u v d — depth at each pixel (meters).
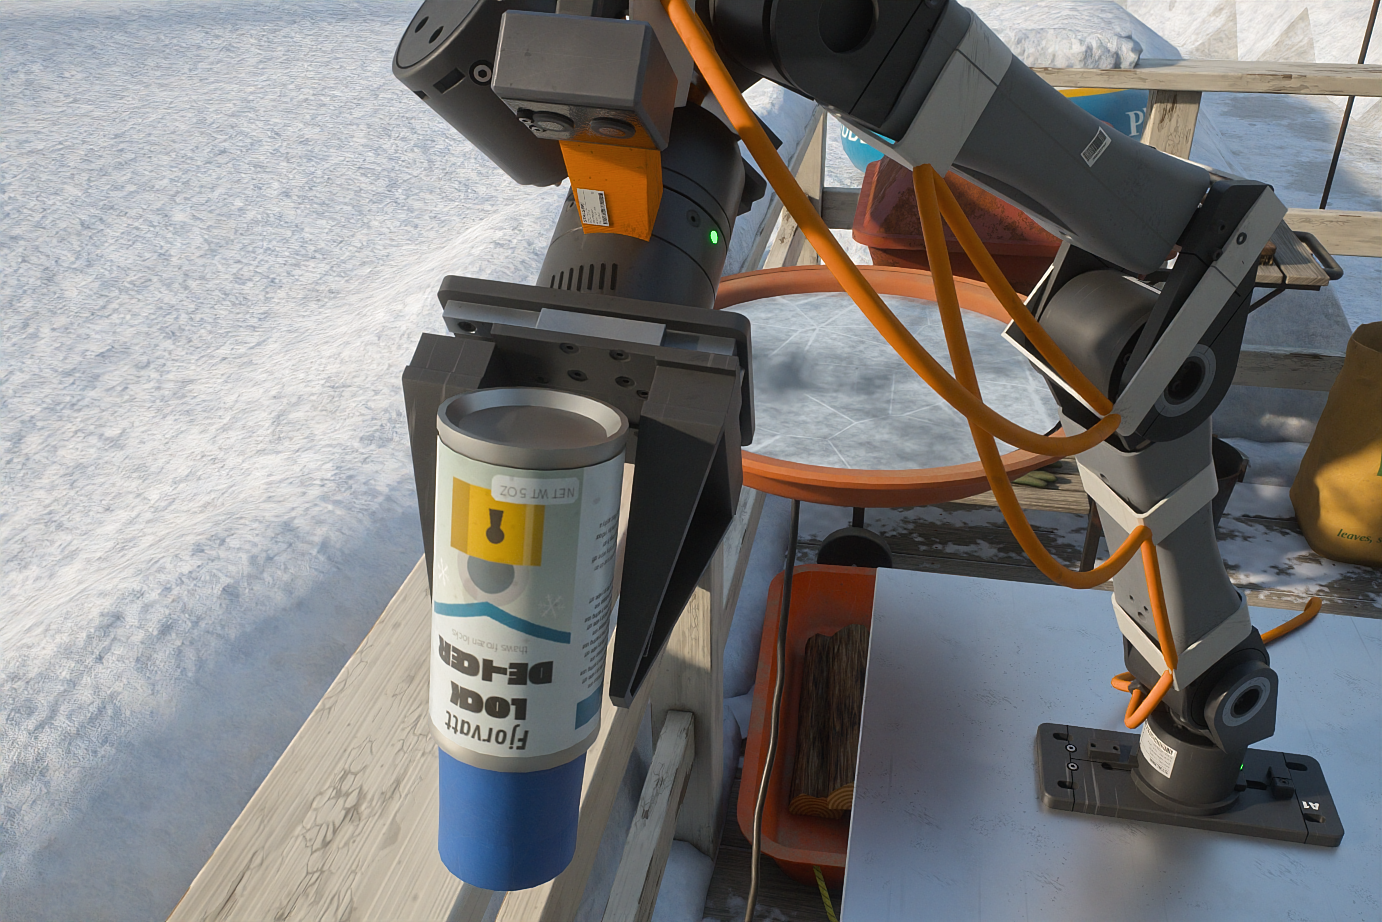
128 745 1.067
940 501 0.799
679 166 0.391
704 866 1.665
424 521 0.354
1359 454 2.239
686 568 0.377
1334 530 2.302
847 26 0.405
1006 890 0.705
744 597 2.201
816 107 2.009
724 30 0.423
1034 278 1.923
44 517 1.917
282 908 0.547
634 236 0.373
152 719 1.098
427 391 0.346
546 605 0.309
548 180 0.388
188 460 1.990
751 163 1.530
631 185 0.354
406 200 3.747
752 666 2.054
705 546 0.380
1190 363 0.534
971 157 0.437
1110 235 0.482
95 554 1.682
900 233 1.912
